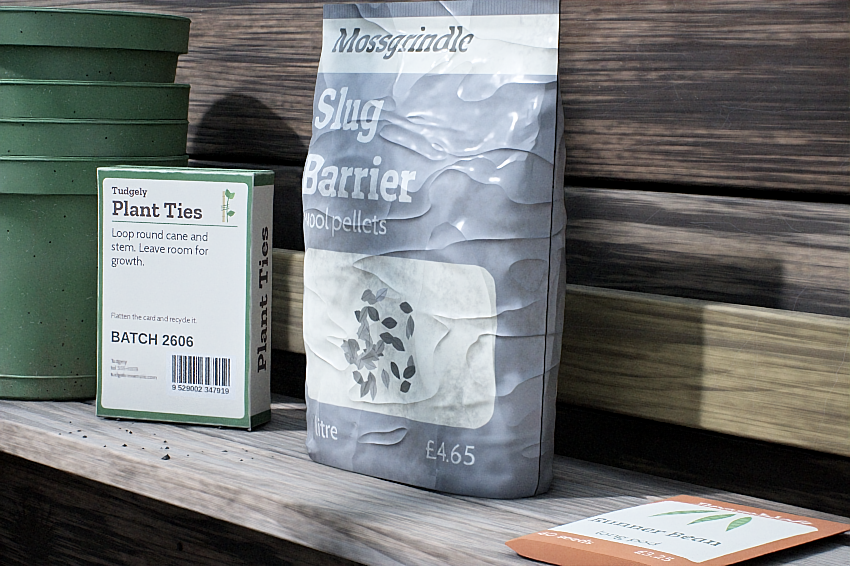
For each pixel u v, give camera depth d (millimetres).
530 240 878
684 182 962
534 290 883
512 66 885
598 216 1008
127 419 1089
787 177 912
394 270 915
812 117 899
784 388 872
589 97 1008
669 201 970
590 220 1012
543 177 878
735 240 938
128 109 1123
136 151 1131
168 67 1163
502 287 879
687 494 913
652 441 984
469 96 894
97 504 1401
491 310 882
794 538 794
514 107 879
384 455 929
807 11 899
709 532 788
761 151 923
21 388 1141
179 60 1296
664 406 928
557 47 875
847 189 887
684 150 960
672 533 785
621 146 993
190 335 1062
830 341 851
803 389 864
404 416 919
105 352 1079
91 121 1110
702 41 948
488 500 889
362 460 940
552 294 890
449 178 888
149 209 1064
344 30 975
